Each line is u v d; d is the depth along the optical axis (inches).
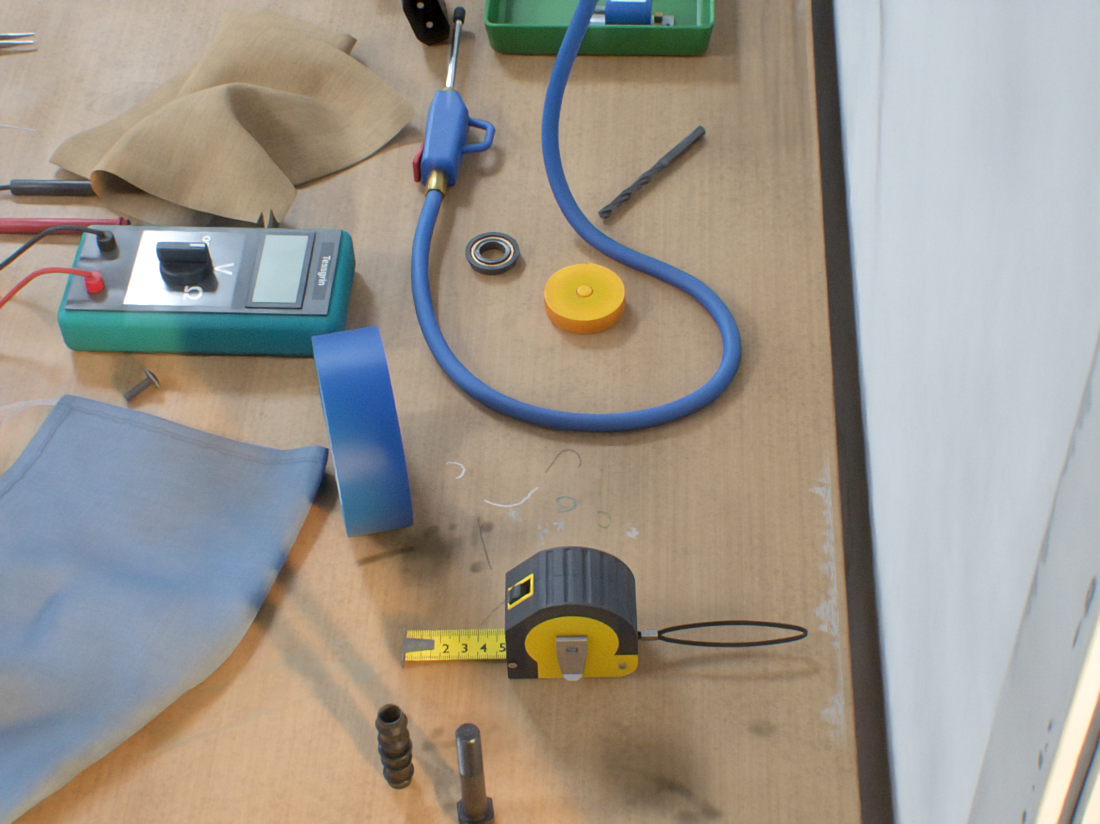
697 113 52.23
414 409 45.41
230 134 48.86
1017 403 26.99
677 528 42.85
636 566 42.18
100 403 45.67
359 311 47.61
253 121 50.54
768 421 44.86
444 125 50.74
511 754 39.13
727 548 42.44
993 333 28.99
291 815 38.36
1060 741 21.20
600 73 53.47
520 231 49.35
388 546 42.74
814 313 47.13
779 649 40.64
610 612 38.58
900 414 39.45
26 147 52.02
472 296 47.85
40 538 42.48
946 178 34.04
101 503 43.62
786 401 45.25
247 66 52.53
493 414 45.24
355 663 40.70
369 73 52.41
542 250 48.87
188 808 38.54
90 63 54.34
